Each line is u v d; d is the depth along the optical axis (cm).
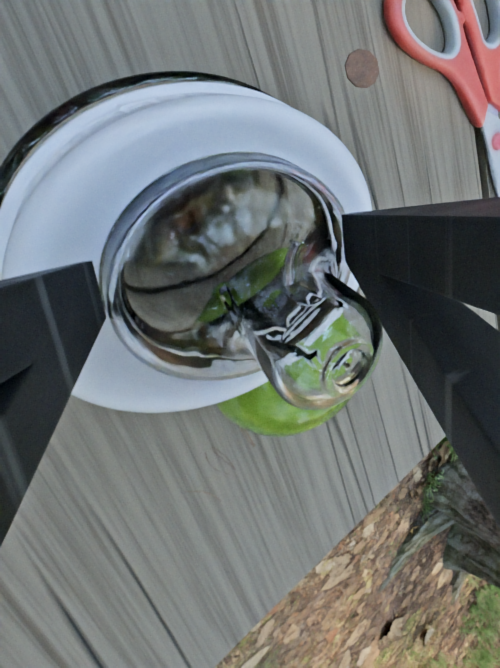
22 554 13.0
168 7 13.5
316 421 13.0
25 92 11.6
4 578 12.8
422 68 21.1
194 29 14.1
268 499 18.6
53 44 11.8
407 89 20.7
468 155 24.5
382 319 6.7
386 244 6.0
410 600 148.9
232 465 17.2
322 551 21.2
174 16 13.7
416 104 21.2
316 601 119.2
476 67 23.0
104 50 12.6
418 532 142.8
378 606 137.7
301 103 17.1
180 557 16.3
